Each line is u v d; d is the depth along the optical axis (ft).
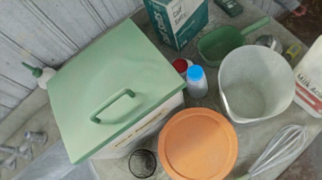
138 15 1.935
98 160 1.634
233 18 1.918
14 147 1.685
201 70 1.366
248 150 1.393
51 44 1.615
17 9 1.161
